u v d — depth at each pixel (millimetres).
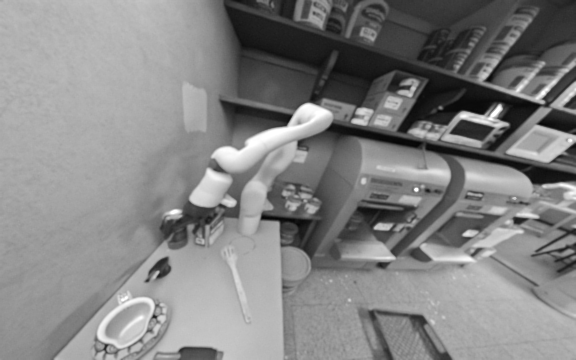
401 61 819
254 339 381
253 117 1238
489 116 1112
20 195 215
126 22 298
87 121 272
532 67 893
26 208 224
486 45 805
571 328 1352
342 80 1141
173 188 590
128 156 368
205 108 698
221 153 376
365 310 1180
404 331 1094
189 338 362
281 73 1099
